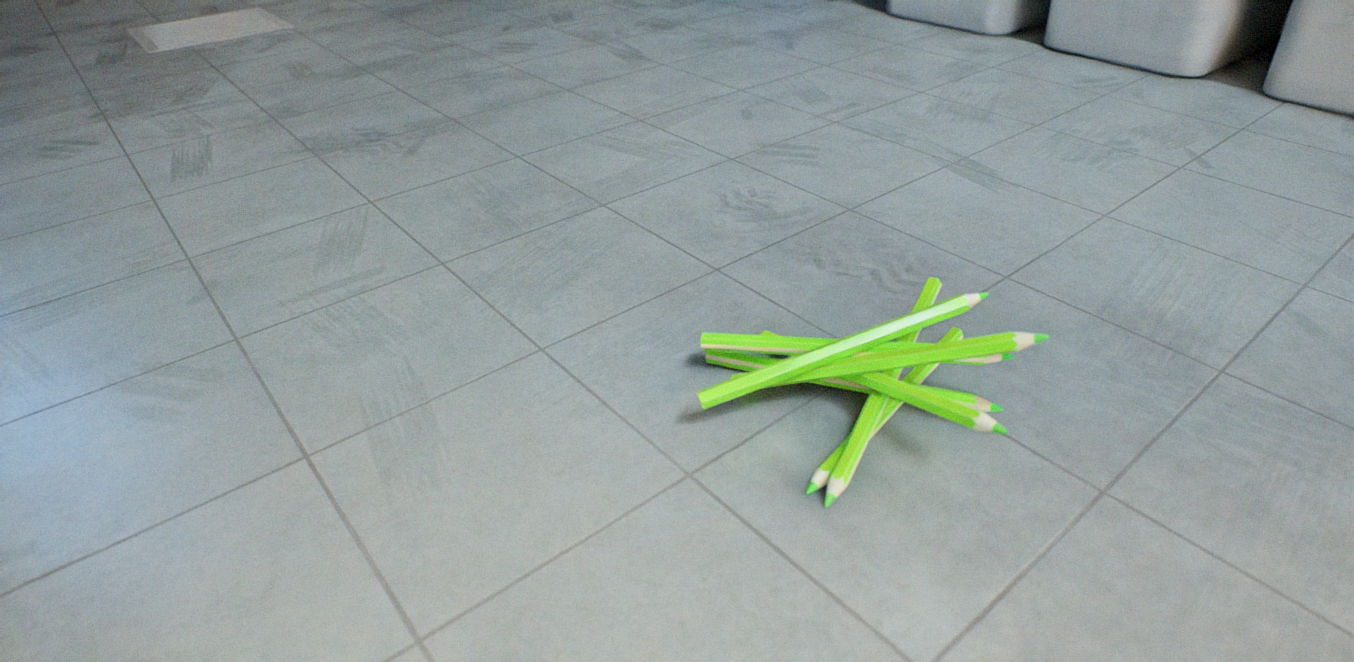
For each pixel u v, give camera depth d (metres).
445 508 0.385
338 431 0.433
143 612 0.337
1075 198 0.657
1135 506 0.376
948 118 0.821
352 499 0.391
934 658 0.312
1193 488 0.384
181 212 0.672
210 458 0.417
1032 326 0.503
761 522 0.374
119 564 0.359
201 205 0.683
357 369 0.480
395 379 0.471
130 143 0.816
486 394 0.457
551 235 0.620
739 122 0.821
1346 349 0.475
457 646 0.322
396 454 0.417
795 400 0.447
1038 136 0.775
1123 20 0.940
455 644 0.322
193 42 1.156
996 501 0.381
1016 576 0.344
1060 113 0.829
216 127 0.850
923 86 0.910
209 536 0.372
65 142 0.824
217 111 0.895
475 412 0.444
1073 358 0.474
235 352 0.498
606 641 0.322
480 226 0.636
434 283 0.563
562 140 0.789
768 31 1.131
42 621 0.334
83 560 0.361
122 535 0.373
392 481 0.401
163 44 1.151
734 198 0.668
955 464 0.402
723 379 0.465
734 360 0.465
